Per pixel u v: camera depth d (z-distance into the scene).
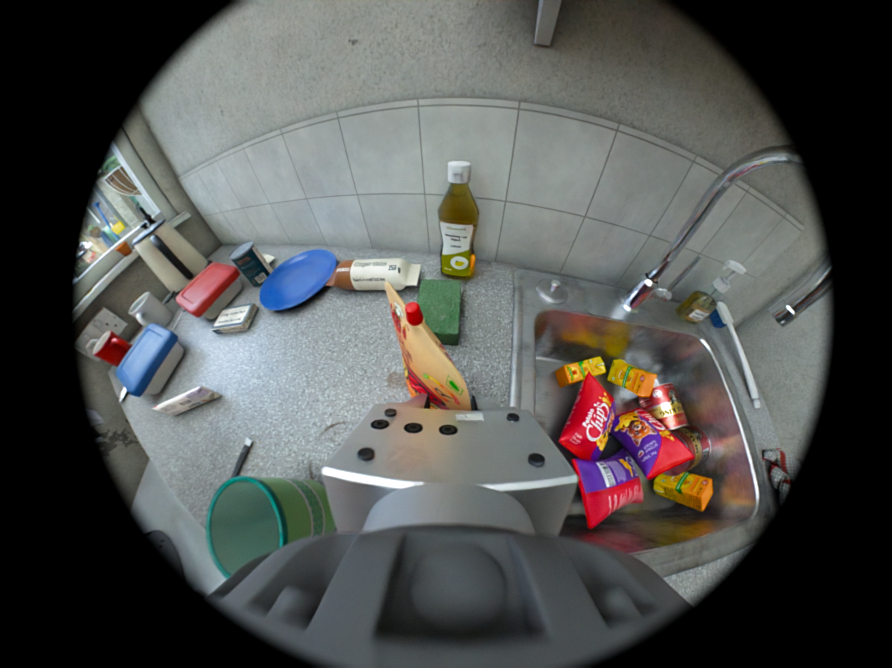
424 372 0.118
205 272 0.363
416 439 0.072
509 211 0.346
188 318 0.338
